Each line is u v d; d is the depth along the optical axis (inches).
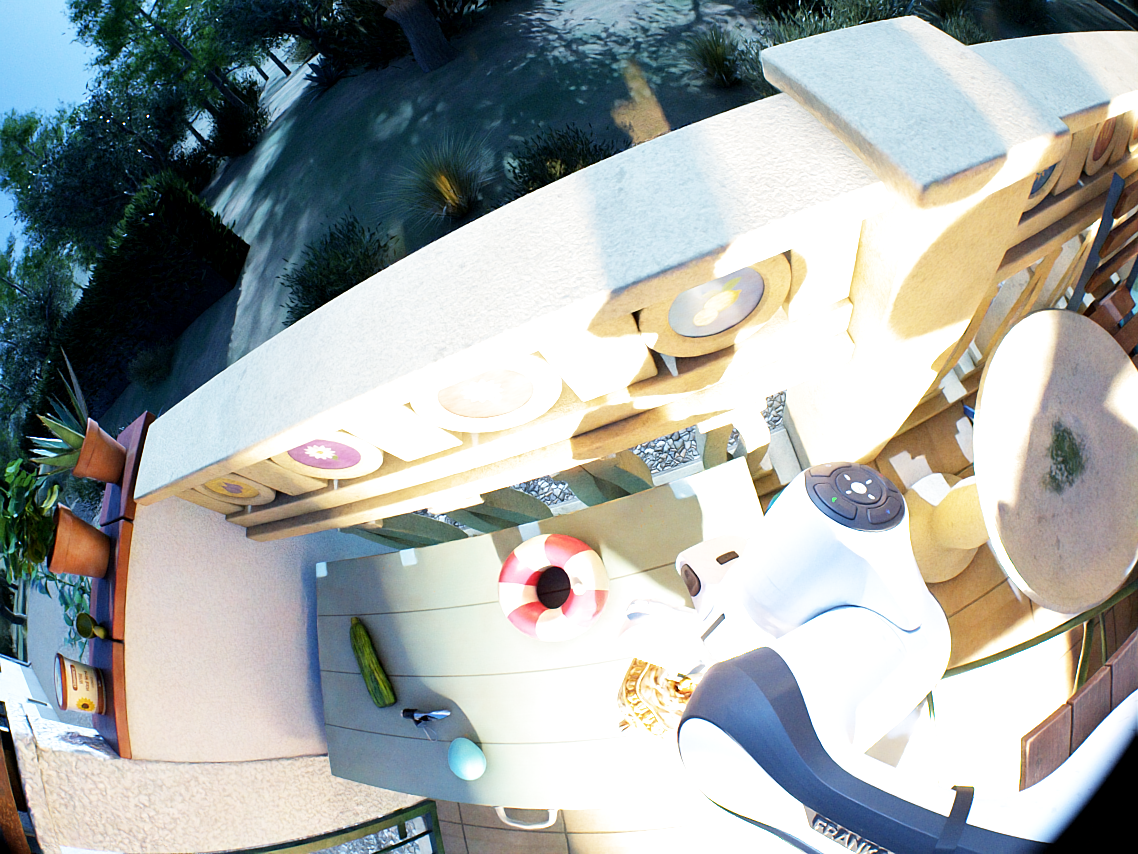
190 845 10.17
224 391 20.85
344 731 25.08
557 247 14.34
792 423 37.73
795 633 7.32
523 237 15.32
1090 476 9.57
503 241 15.70
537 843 28.62
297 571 34.96
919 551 27.59
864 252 14.07
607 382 19.64
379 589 30.62
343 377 16.17
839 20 54.52
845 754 3.89
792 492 8.94
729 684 6.31
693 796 15.07
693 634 12.62
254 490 25.94
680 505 24.72
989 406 14.44
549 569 26.25
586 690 21.27
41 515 17.16
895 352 16.67
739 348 18.54
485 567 28.12
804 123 12.23
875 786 2.93
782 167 11.83
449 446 22.70
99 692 13.78
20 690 85.01
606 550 25.35
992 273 12.57
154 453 22.96
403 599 29.36
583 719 20.31
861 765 3.50
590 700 20.83
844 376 20.80
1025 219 12.76
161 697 17.30
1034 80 7.50
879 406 22.38
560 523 27.51
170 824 10.37
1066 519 9.90
